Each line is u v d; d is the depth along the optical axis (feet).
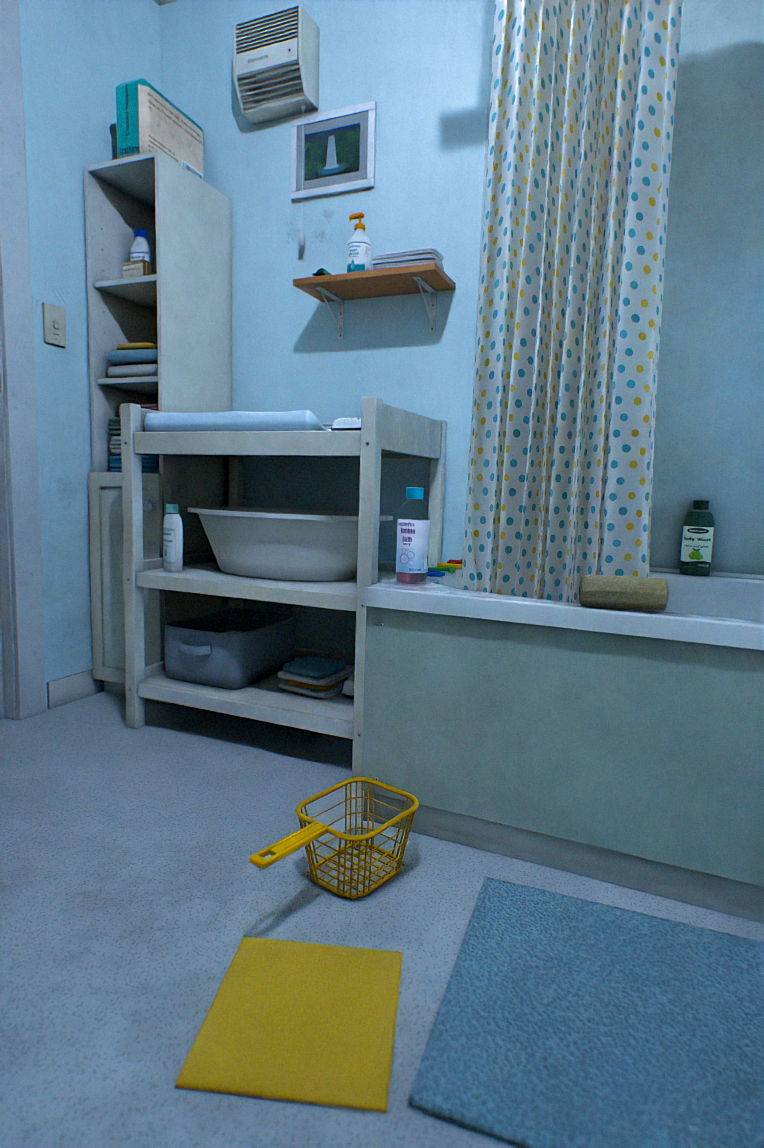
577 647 3.965
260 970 3.243
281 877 4.034
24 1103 2.554
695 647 3.701
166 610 6.873
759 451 5.553
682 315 5.685
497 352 4.326
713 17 5.393
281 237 7.196
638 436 4.116
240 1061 2.735
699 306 5.626
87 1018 2.952
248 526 5.896
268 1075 2.667
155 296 7.099
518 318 4.230
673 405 5.781
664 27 3.881
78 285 6.798
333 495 7.253
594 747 3.984
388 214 6.678
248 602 7.863
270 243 7.258
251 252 7.367
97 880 3.955
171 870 4.074
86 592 7.183
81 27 6.627
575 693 3.997
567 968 3.311
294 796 5.083
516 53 4.114
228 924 3.594
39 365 6.456
